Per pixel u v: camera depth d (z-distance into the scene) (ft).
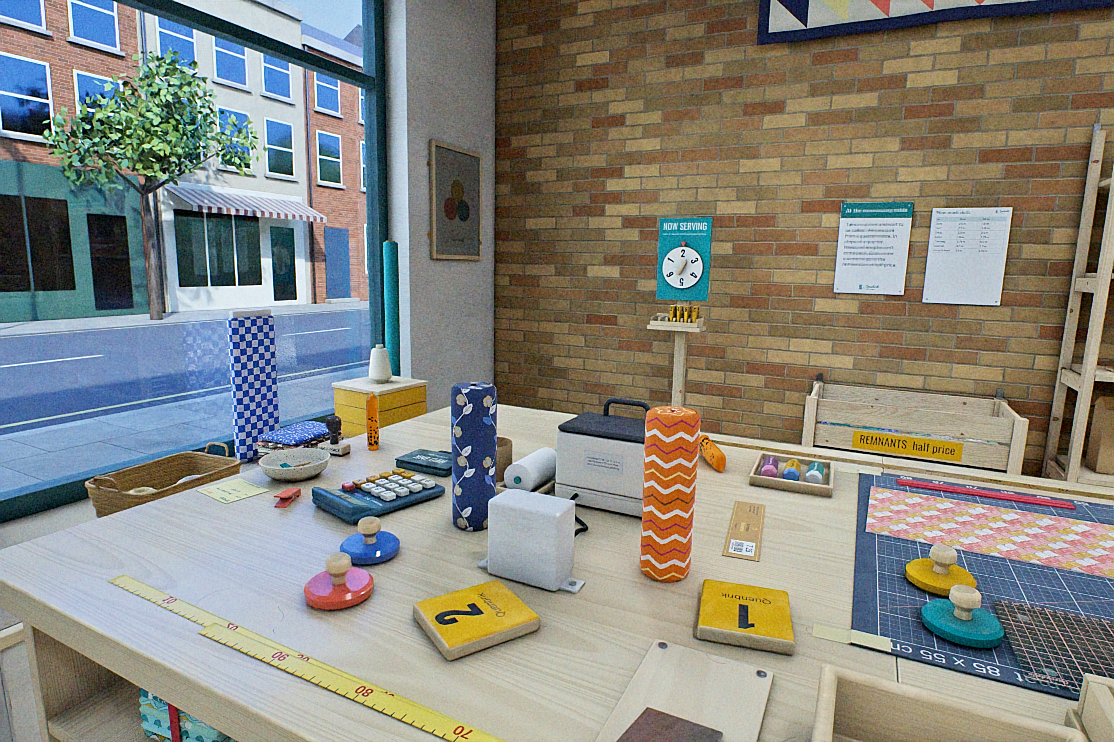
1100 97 7.968
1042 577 2.381
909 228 9.145
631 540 2.682
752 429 10.646
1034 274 8.567
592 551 2.570
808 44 9.421
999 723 1.361
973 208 8.751
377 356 8.976
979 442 8.039
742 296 10.407
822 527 2.852
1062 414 8.472
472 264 11.806
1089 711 1.488
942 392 9.283
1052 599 2.217
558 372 12.184
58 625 2.055
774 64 9.675
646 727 1.487
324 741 1.511
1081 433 7.594
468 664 1.823
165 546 2.518
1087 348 7.490
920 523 2.875
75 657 2.580
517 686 1.731
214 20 7.279
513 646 1.915
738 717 1.597
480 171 11.623
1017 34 8.263
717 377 10.791
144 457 7.214
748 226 10.203
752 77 9.846
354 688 1.697
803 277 9.936
